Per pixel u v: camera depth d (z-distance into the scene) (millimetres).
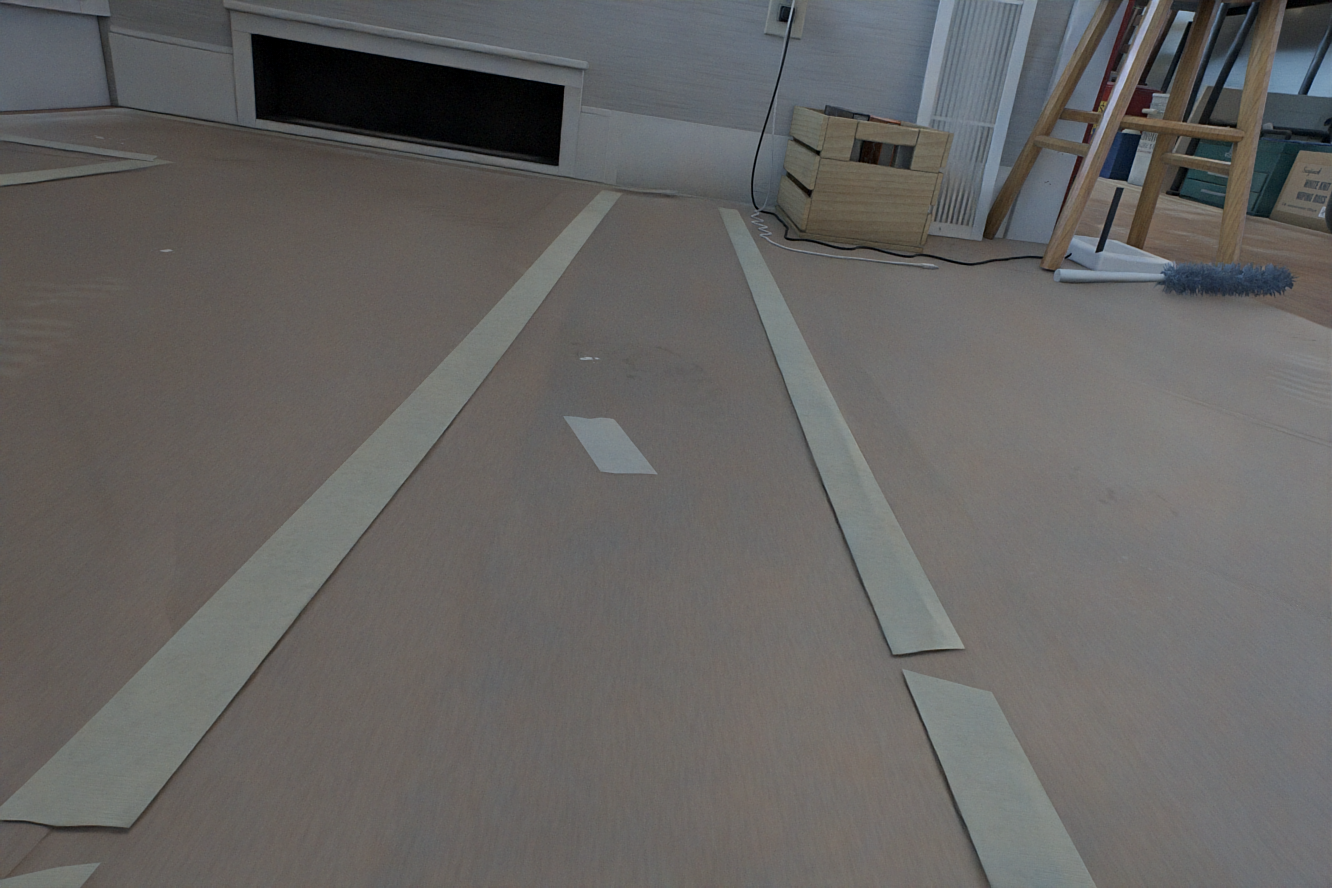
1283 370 1041
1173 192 3564
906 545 508
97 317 662
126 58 1623
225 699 325
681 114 1689
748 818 310
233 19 1597
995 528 547
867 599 452
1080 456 686
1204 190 3313
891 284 1206
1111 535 562
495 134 1783
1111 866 314
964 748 356
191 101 1651
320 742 315
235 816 283
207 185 1145
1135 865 316
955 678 401
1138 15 4909
